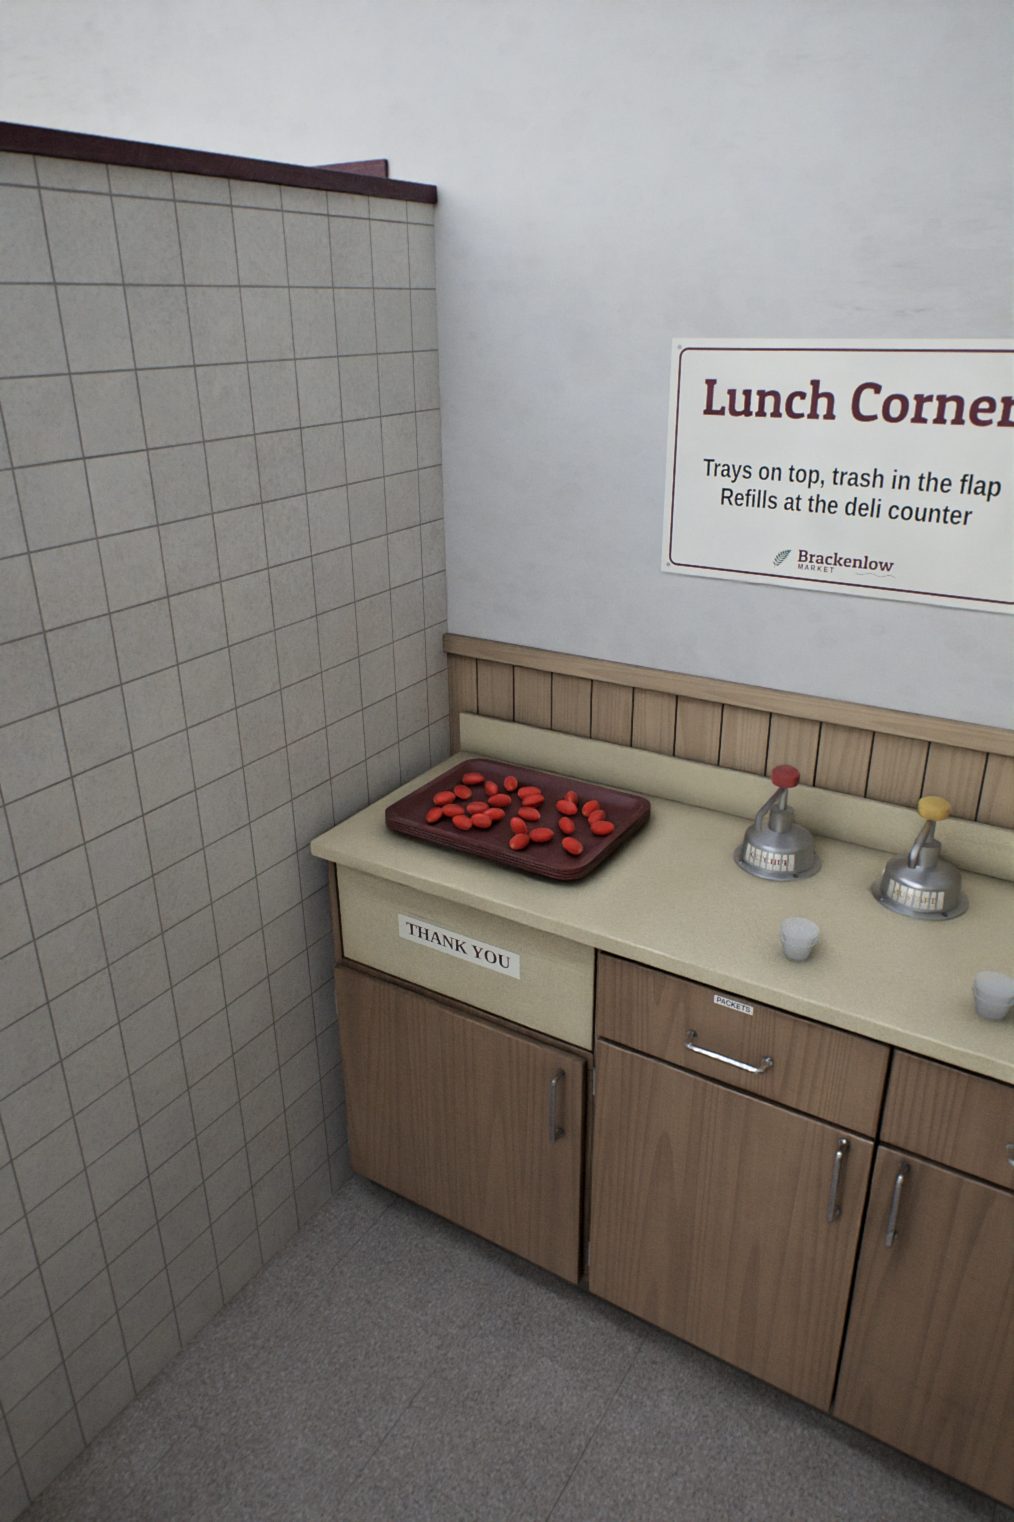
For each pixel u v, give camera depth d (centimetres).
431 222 192.1
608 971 165.5
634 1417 182.8
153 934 168.7
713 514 182.8
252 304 160.0
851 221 156.3
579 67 169.6
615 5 163.5
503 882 176.9
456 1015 188.0
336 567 188.8
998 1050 135.5
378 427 191.0
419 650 216.2
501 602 213.8
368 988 198.7
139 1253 180.9
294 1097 210.3
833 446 168.2
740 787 196.0
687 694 195.7
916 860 155.4
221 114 209.7
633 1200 179.8
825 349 163.8
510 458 201.2
